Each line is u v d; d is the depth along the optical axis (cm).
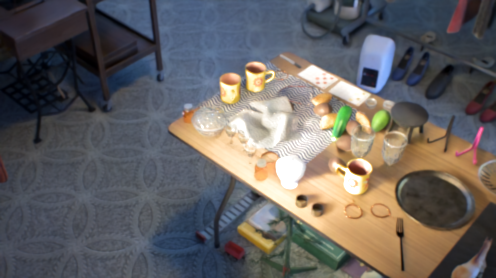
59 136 345.7
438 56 410.7
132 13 445.3
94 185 318.1
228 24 436.3
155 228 297.6
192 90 379.0
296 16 445.9
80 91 376.4
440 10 455.5
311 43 419.9
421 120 231.4
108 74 346.4
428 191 217.3
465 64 404.3
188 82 385.0
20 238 291.8
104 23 368.6
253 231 291.0
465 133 353.2
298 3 459.8
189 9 450.8
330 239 201.6
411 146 235.3
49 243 289.9
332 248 279.3
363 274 278.7
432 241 201.3
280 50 413.0
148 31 427.8
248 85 257.1
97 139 344.4
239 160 228.1
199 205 309.1
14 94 373.2
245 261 284.0
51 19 295.3
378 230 204.3
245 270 280.3
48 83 364.7
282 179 213.7
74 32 307.2
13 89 376.8
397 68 392.9
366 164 214.8
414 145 235.7
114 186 317.8
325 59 406.0
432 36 421.7
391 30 411.0
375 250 198.2
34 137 344.7
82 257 284.2
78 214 303.4
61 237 292.7
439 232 204.1
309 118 246.4
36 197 311.3
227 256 286.0
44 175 322.9
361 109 251.4
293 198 214.4
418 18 446.5
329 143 235.7
